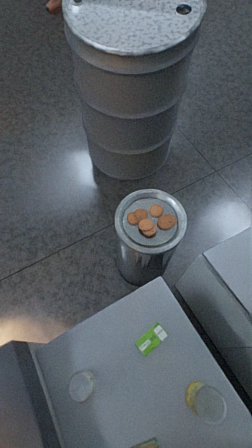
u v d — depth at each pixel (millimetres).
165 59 1201
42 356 822
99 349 827
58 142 2070
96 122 1552
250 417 761
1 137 2089
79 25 1247
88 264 1650
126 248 1109
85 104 1527
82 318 1517
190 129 2109
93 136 1692
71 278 1614
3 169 1963
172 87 1364
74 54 1334
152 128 1530
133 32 1225
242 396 1368
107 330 848
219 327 1200
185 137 2076
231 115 2157
